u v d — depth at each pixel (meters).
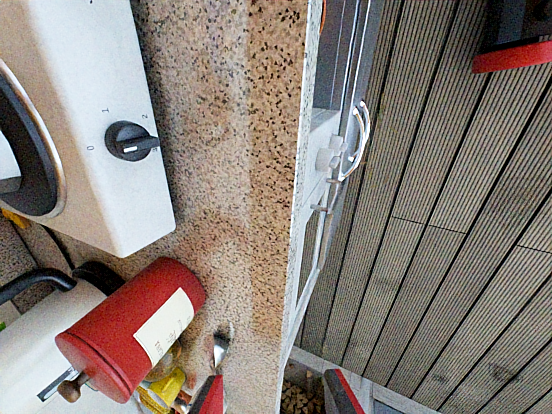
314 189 0.429
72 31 0.159
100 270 0.435
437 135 0.888
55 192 0.218
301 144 0.194
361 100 0.723
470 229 0.990
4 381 0.317
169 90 0.215
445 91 0.824
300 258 0.449
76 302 0.396
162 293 0.293
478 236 0.984
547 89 0.725
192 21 0.179
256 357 0.364
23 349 0.341
